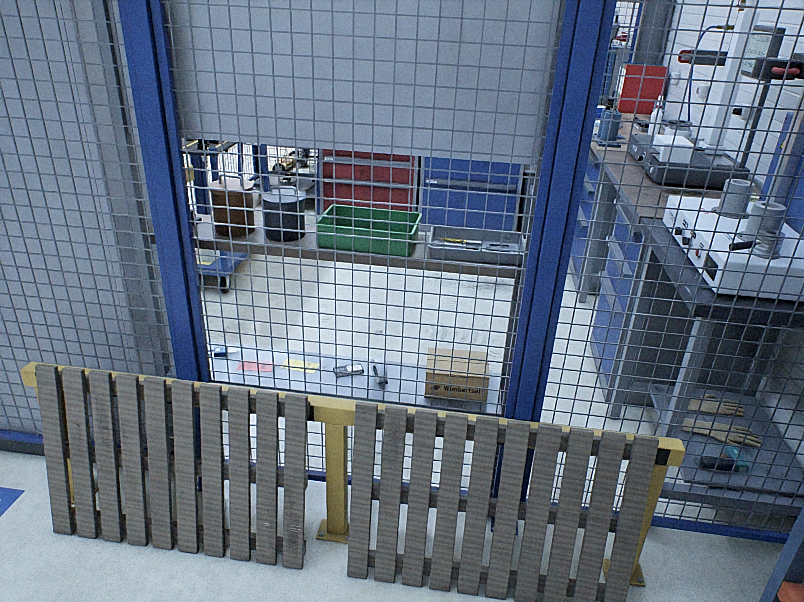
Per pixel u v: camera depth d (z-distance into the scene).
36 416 2.151
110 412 1.781
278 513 2.046
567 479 1.654
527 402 1.775
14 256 1.854
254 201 4.938
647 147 2.721
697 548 1.993
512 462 1.661
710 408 2.315
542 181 1.490
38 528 1.949
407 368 2.077
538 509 1.690
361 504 1.758
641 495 1.639
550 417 2.577
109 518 1.887
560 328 3.271
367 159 4.283
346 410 1.734
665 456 1.654
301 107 1.545
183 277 1.743
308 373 2.024
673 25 4.259
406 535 1.768
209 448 1.772
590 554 1.708
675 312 2.452
